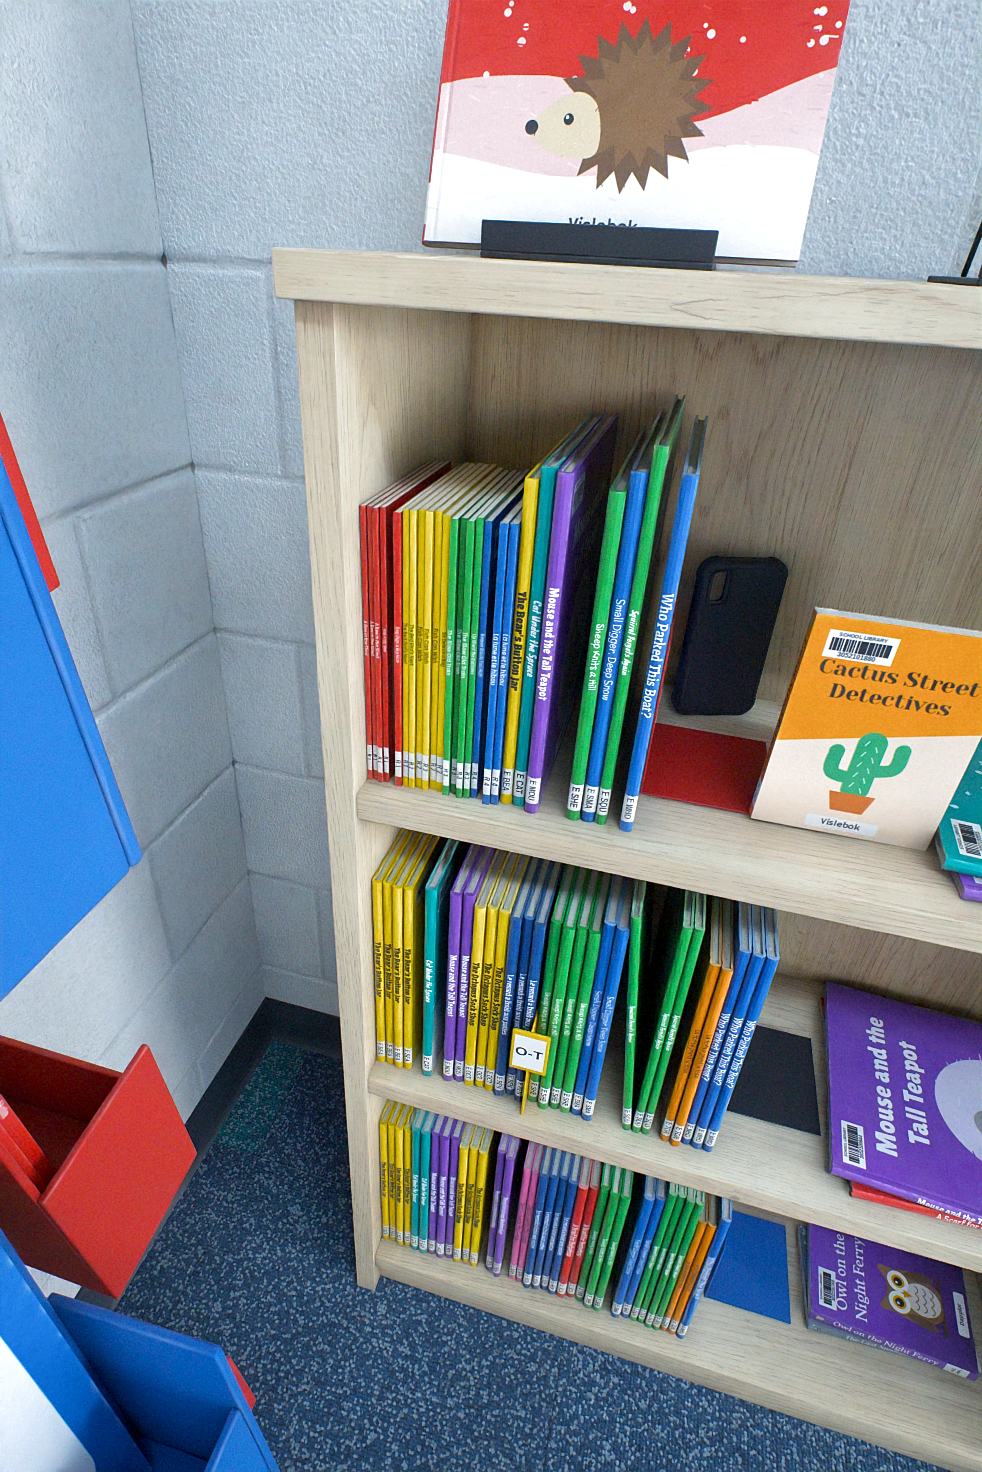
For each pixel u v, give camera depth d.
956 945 0.552
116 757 0.843
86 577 0.757
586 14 0.466
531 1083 0.798
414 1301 1.051
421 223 0.701
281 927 1.236
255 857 1.172
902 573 0.710
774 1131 0.797
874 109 0.584
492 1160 0.958
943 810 0.584
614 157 0.475
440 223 0.504
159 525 0.843
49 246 0.643
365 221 0.713
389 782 0.649
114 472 0.763
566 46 0.471
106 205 0.693
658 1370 0.998
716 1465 0.922
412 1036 0.813
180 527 0.879
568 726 0.740
